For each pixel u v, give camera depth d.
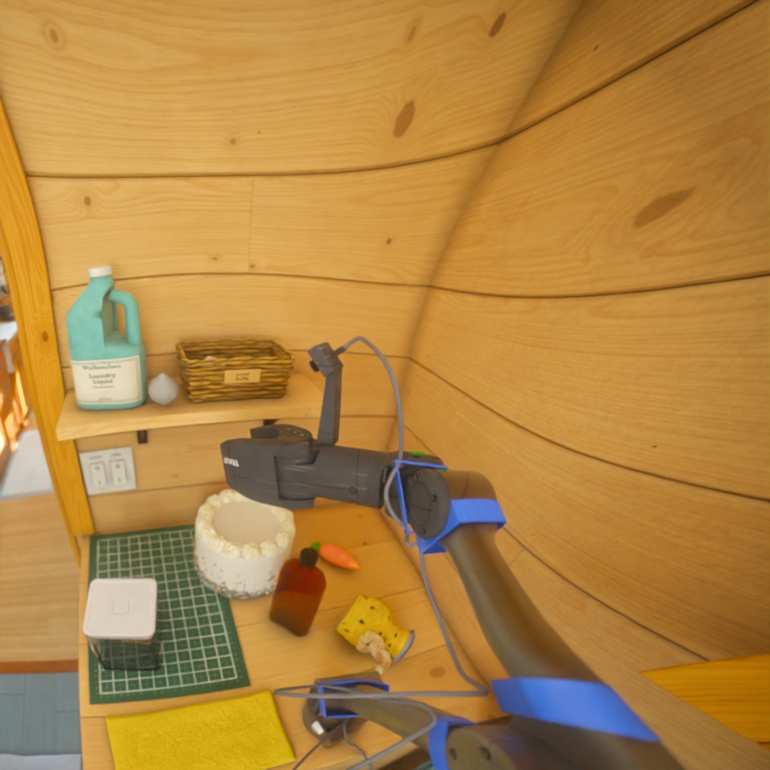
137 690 0.678
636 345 0.418
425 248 0.609
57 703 1.502
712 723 0.422
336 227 0.568
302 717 0.628
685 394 0.395
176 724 0.620
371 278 0.637
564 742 0.210
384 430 0.908
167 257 0.579
